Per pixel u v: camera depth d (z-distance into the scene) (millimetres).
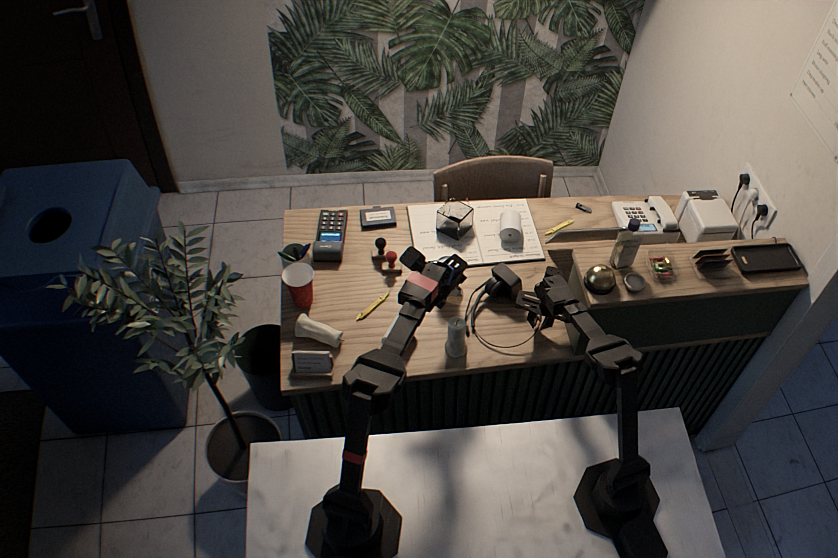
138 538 1732
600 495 1499
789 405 2804
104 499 1760
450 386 1686
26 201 1443
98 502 1746
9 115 1943
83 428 1820
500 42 2607
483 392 1765
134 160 2366
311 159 2739
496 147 3052
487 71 2699
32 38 1779
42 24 1762
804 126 1789
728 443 2557
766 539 2376
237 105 2394
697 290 1683
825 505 2536
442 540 1400
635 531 1487
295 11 2186
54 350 1491
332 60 2404
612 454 1656
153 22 1982
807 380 2921
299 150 2679
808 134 1776
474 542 1419
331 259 1703
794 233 1884
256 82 2350
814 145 1758
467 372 1646
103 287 1125
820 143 1733
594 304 1562
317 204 2768
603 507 1501
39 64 1864
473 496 1485
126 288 1195
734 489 2474
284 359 1502
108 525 1717
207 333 1370
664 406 2237
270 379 1972
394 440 1513
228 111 2399
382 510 1393
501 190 2191
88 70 1982
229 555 1808
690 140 2418
